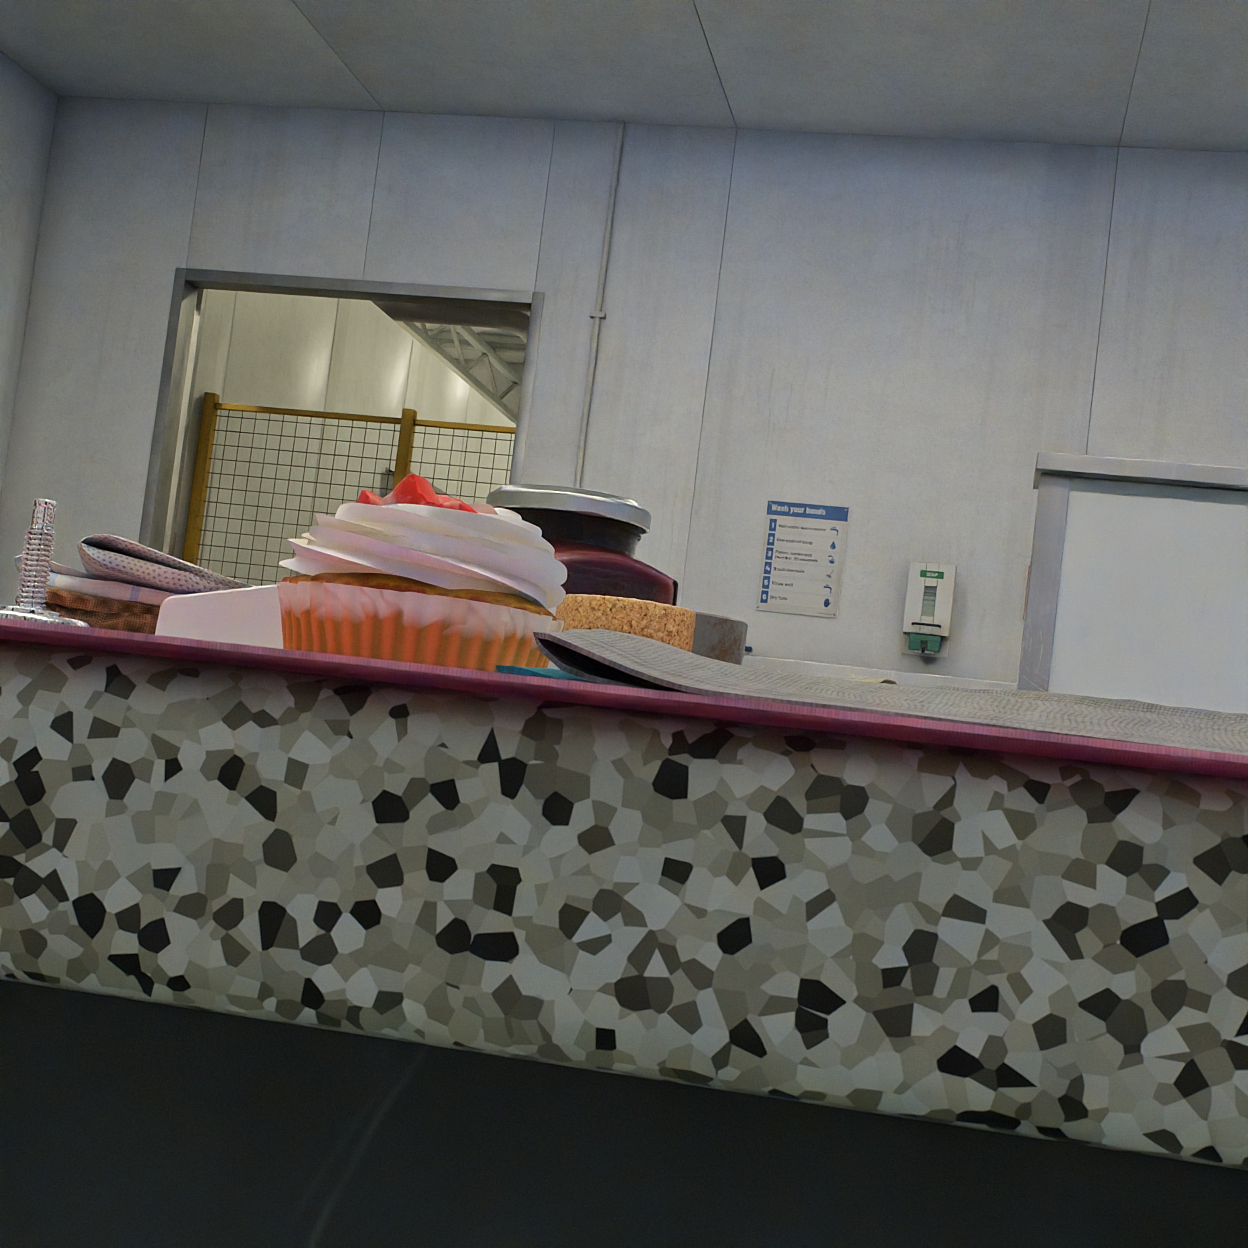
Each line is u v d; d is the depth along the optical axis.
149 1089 0.185
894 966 0.133
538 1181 0.177
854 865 0.134
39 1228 0.186
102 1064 0.186
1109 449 5.477
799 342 5.681
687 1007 0.135
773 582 5.630
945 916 0.132
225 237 6.076
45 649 0.151
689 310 5.756
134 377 6.098
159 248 6.118
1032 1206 0.168
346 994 0.141
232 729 0.144
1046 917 0.131
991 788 0.133
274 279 6.026
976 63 5.054
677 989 0.135
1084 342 5.516
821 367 5.662
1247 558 2.585
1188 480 2.575
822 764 0.135
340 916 0.141
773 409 5.680
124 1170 0.185
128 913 0.144
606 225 5.805
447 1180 0.178
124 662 0.148
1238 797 0.130
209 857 0.143
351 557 0.395
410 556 0.393
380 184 5.987
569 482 5.785
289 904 0.142
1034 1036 0.130
